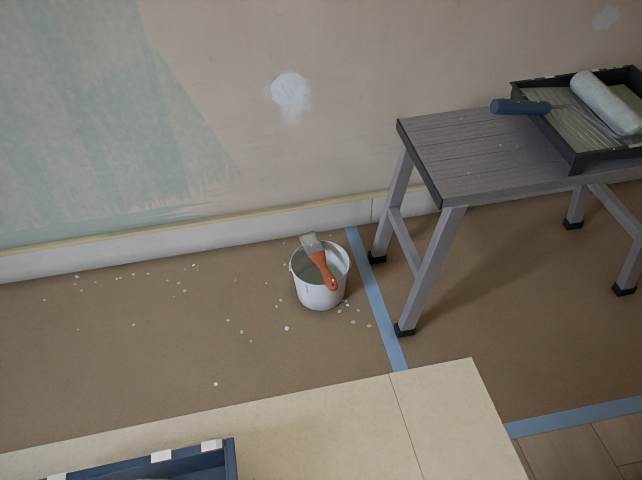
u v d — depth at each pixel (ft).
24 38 3.741
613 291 5.033
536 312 4.899
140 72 4.077
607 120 3.853
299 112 4.618
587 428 4.155
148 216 5.108
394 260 5.367
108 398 4.407
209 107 4.406
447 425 1.758
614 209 4.769
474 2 4.228
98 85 4.084
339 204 5.433
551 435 4.122
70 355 4.696
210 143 4.659
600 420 4.197
